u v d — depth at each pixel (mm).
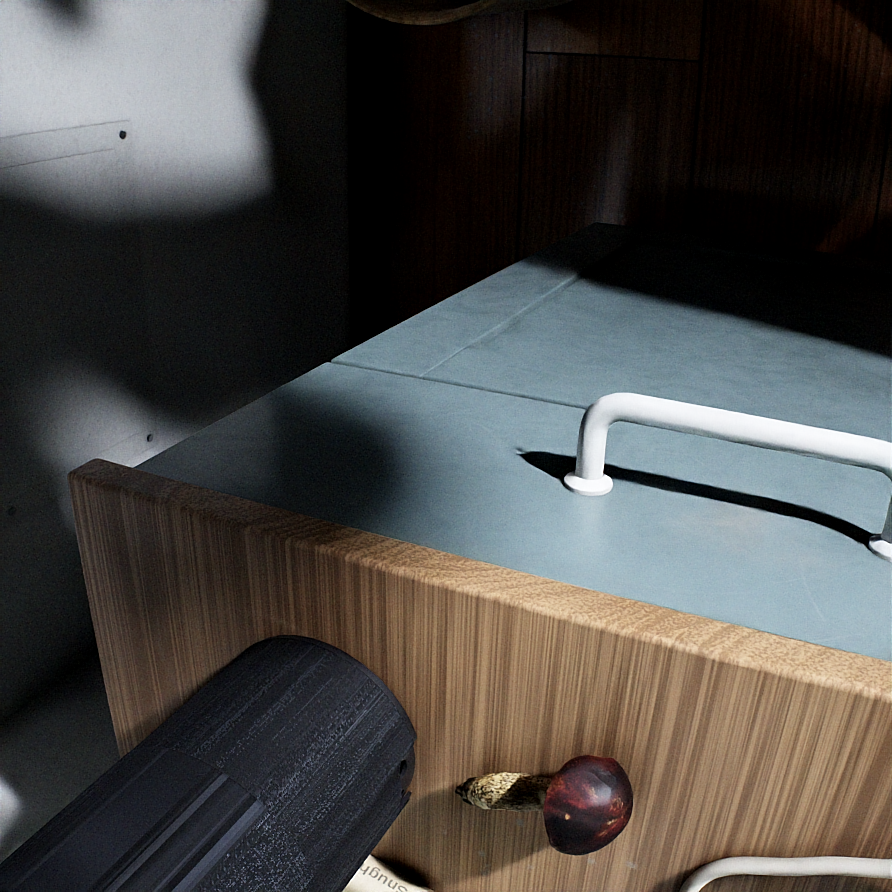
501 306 652
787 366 564
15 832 631
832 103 887
